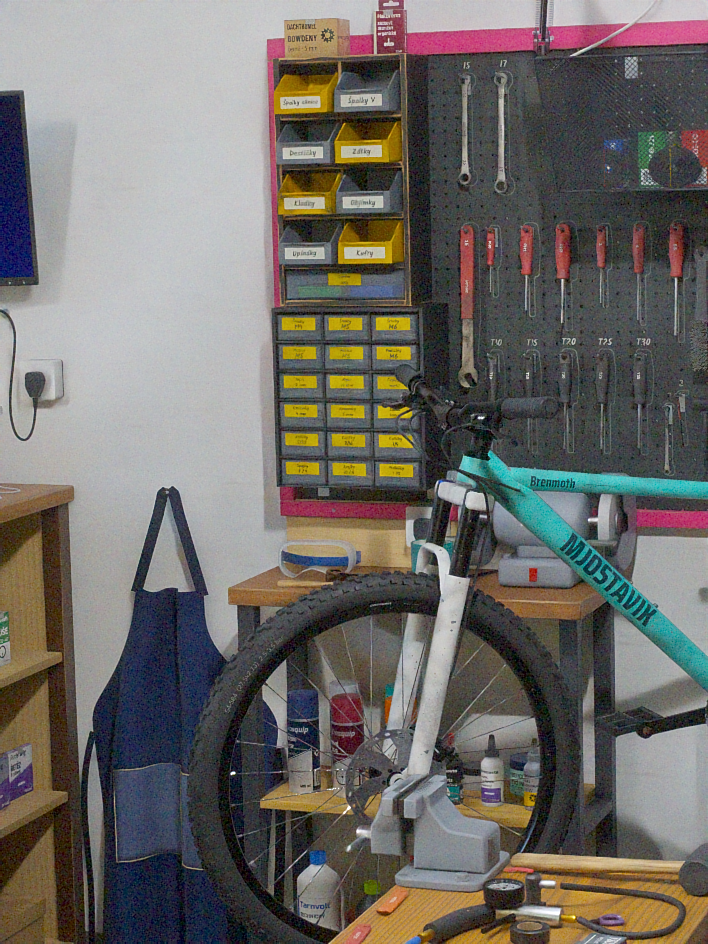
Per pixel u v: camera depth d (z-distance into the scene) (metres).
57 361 5.212
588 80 4.724
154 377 5.161
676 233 4.664
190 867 5.145
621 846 4.930
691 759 4.856
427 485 4.790
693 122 4.331
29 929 5.189
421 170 4.815
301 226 4.906
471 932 3.243
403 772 4.013
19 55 5.175
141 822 5.221
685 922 3.263
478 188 4.835
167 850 5.274
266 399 5.077
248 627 4.820
